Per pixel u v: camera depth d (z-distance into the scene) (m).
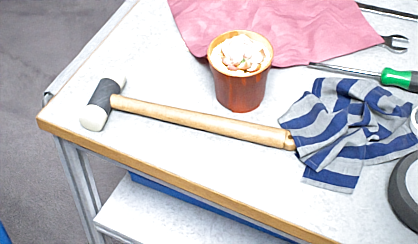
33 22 2.428
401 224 0.812
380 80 0.952
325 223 0.816
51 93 1.020
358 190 0.845
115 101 0.922
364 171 0.864
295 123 0.912
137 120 0.931
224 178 0.863
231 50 0.893
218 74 0.880
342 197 0.839
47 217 1.887
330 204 0.833
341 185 0.848
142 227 1.119
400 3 1.076
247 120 0.925
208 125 0.896
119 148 0.900
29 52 2.326
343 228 0.810
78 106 0.951
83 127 0.926
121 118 0.934
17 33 2.391
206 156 0.887
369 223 0.814
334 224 0.814
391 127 0.884
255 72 0.866
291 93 0.956
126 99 0.921
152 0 1.098
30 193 1.942
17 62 2.295
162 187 1.146
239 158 0.883
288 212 0.827
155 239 1.103
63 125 0.929
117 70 0.949
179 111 0.906
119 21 1.068
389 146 0.862
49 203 1.917
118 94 0.947
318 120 0.896
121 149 0.899
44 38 2.370
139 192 1.165
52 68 2.272
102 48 1.027
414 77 0.932
